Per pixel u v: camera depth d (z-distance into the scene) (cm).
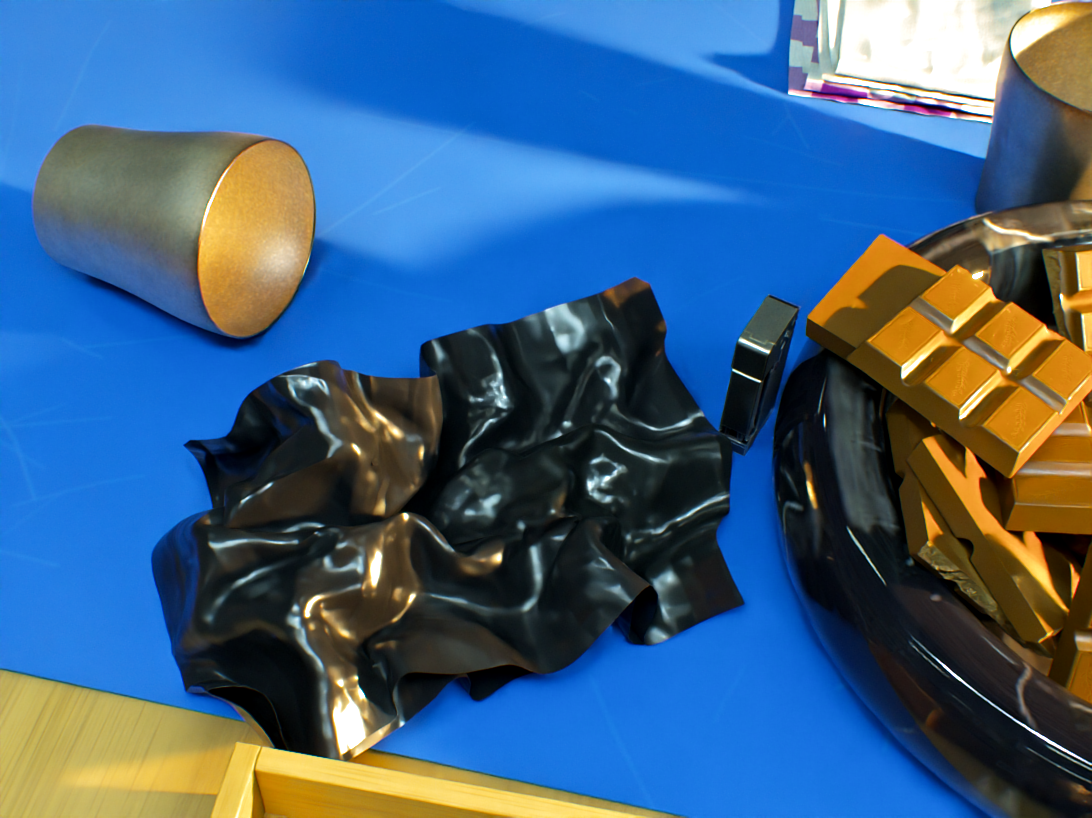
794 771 47.3
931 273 54.0
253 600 45.8
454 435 54.2
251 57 71.1
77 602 50.4
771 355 51.5
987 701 43.4
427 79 70.5
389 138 67.5
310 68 70.7
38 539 52.0
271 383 48.9
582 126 68.6
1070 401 49.6
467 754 47.2
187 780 46.4
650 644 50.0
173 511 53.1
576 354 56.7
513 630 48.9
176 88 69.3
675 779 47.0
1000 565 45.7
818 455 49.4
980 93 69.2
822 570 47.6
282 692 46.2
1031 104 58.0
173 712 48.0
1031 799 43.1
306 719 44.6
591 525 48.6
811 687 49.4
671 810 46.3
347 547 46.3
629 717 48.4
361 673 45.9
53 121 67.3
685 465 52.6
